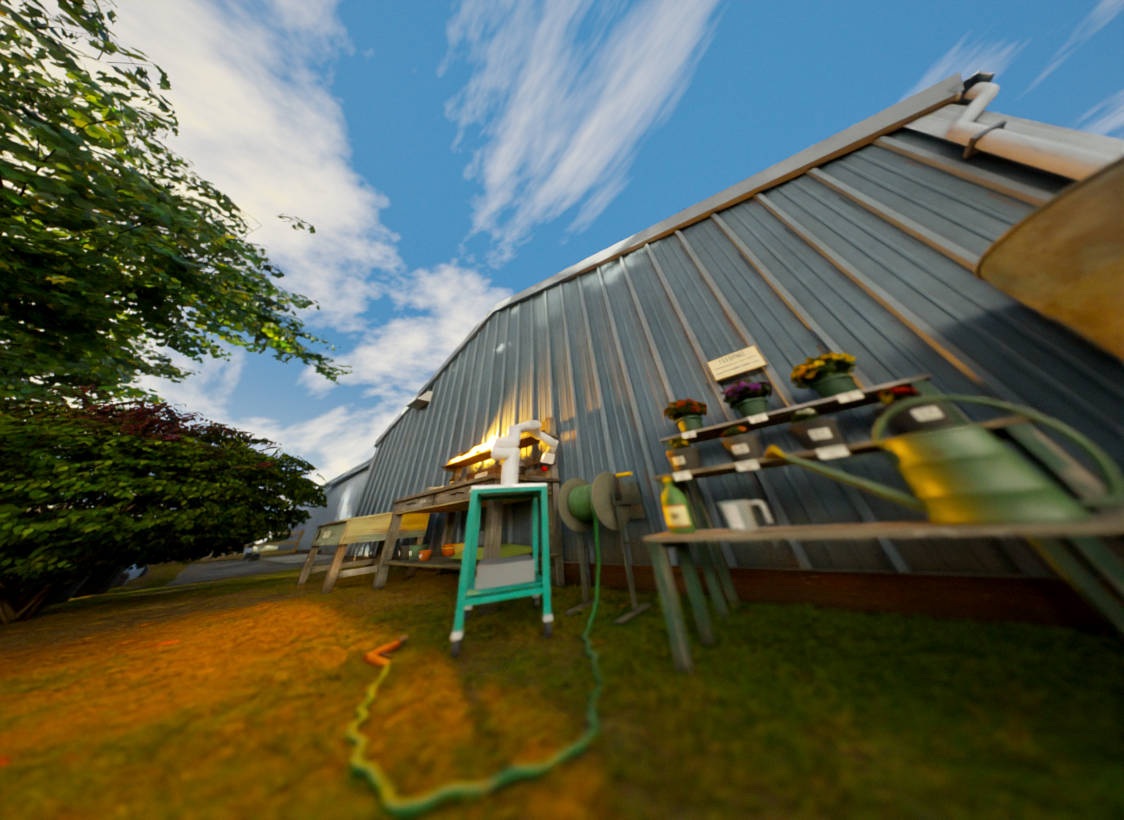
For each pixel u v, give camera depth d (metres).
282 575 3.800
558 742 0.537
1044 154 1.115
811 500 1.239
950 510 0.572
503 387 3.545
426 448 4.427
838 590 1.074
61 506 3.136
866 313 1.380
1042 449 0.633
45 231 3.100
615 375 2.336
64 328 3.517
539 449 2.603
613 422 2.154
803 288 1.628
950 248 1.253
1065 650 0.686
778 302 1.690
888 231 1.462
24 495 1.881
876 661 0.710
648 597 1.406
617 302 2.716
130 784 0.526
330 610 1.662
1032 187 1.161
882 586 1.011
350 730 0.604
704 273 2.122
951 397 0.663
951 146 1.430
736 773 0.448
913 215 1.418
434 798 0.437
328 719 0.664
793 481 1.304
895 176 1.546
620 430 2.080
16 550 1.839
